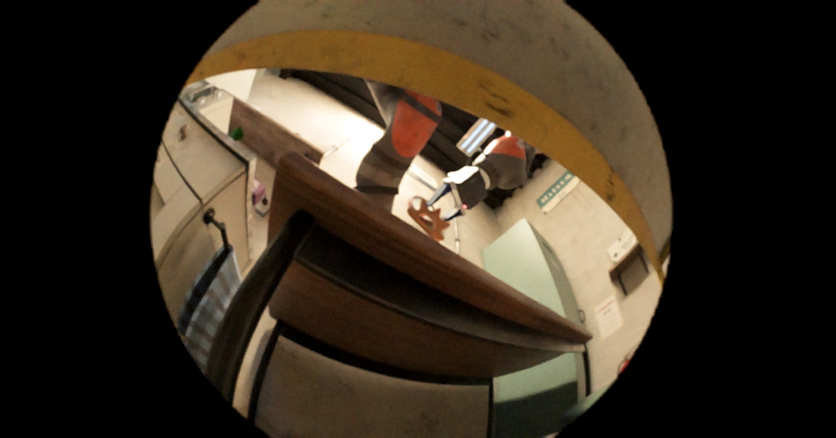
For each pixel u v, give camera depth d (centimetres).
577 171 10.9
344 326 36.4
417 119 43.1
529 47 8.8
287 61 8.5
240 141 81.7
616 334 57.5
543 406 45.2
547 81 10.0
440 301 22.0
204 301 18.4
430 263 20.5
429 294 21.8
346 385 48.6
